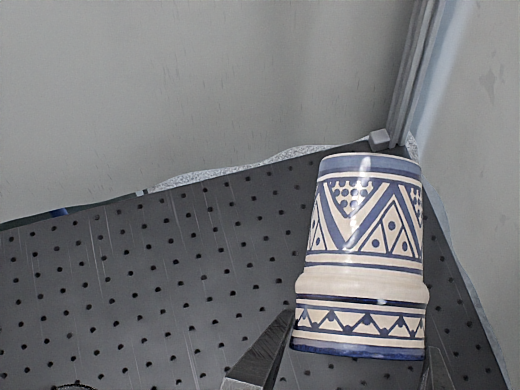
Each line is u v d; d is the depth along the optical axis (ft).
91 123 2.061
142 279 2.318
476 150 2.020
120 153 2.244
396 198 1.227
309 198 2.453
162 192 2.479
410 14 2.030
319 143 2.550
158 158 2.359
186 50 1.920
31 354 2.195
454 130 2.141
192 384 2.141
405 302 1.185
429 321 2.221
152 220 2.426
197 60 1.966
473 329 2.202
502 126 1.785
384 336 1.162
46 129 2.025
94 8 1.670
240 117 2.252
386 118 2.527
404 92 2.233
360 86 2.260
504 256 1.982
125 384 2.144
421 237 1.269
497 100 1.803
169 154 2.371
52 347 2.206
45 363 2.180
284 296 2.277
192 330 2.268
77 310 2.268
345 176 1.248
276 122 2.358
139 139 2.216
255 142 2.407
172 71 1.991
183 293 2.290
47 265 2.349
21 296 2.295
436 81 2.207
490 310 2.176
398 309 1.180
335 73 2.178
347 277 1.188
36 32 1.673
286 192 2.467
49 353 2.196
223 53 1.956
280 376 2.147
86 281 2.318
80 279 2.322
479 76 1.877
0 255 2.371
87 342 2.213
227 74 2.044
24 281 2.322
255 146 2.430
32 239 2.399
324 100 2.309
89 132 2.096
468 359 2.154
